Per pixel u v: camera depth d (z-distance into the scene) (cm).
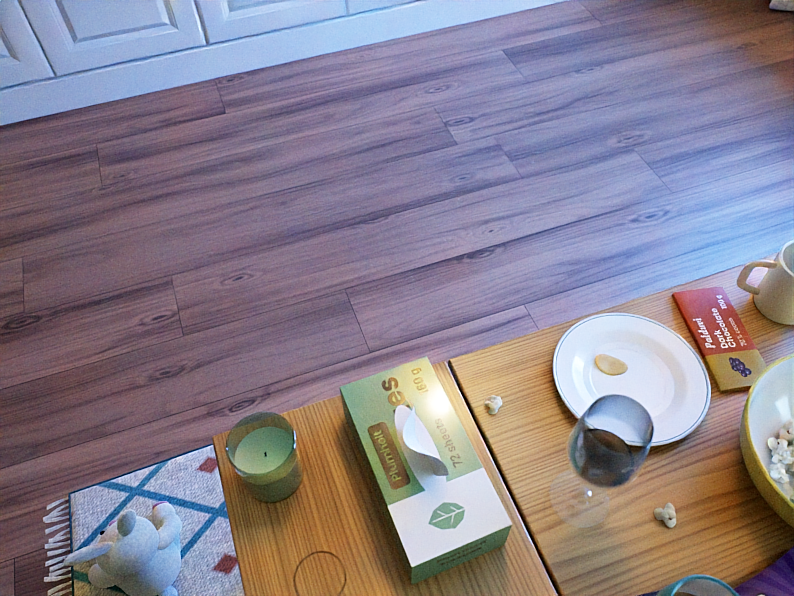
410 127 193.6
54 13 180.2
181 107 201.5
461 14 223.5
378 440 77.6
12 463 132.6
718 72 206.9
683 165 181.5
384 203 174.9
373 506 80.2
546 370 91.2
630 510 79.2
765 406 83.1
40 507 127.0
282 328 151.2
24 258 165.7
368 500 80.6
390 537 77.9
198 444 134.3
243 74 211.2
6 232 171.2
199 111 200.2
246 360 146.2
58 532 124.1
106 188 180.5
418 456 76.2
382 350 147.1
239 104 201.8
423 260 162.7
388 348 147.4
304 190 178.5
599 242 165.1
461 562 75.4
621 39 218.9
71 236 169.9
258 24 202.0
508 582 74.6
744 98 198.7
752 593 72.0
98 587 110.2
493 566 75.7
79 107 202.0
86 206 176.4
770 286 92.6
